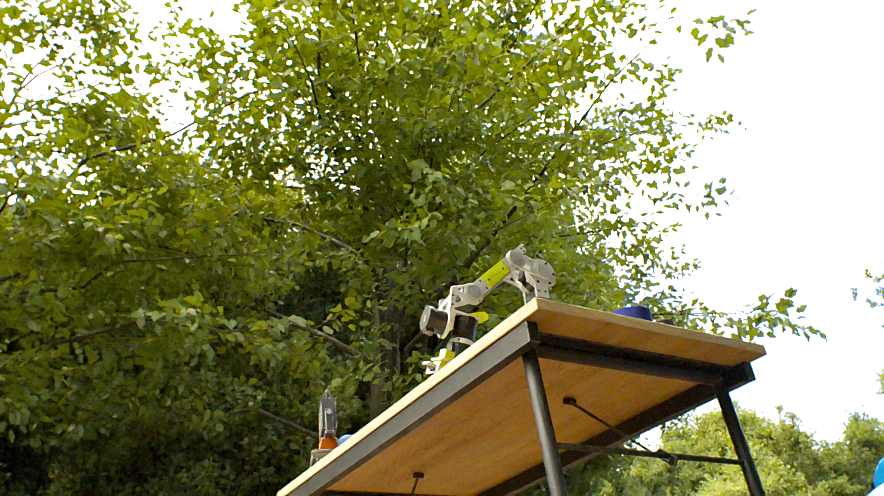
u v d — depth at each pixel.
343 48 9.793
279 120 10.507
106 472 12.103
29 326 8.286
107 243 8.242
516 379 1.562
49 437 11.478
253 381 10.710
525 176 9.634
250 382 10.717
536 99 9.337
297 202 11.060
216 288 12.794
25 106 11.082
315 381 13.097
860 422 47.830
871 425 47.642
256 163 10.072
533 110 8.729
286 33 9.335
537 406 1.312
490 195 9.080
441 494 2.277
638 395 1.722
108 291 9.737
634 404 1.771
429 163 10.646
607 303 11.017
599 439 1.924
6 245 9.106
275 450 12.148
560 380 1.593
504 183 7.958
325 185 9.843
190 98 9.962
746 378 1.593
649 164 9.373
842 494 42.165
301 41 9.170
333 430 2.154
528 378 1.345
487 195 9.263
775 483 38.557
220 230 9.430
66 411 12.414
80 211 8.718
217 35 11.056
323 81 9.030
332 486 2.082
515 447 1.957
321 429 2.172
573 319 1.350
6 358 7.975
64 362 9.007
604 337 1.430
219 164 9.961
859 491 45.365
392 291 10.734
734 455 45.340
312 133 10.312
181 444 11.696
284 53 9.546
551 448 1.270
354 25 8.744
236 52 9.510
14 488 12.585
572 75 8.963
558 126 11.041
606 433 1.907
